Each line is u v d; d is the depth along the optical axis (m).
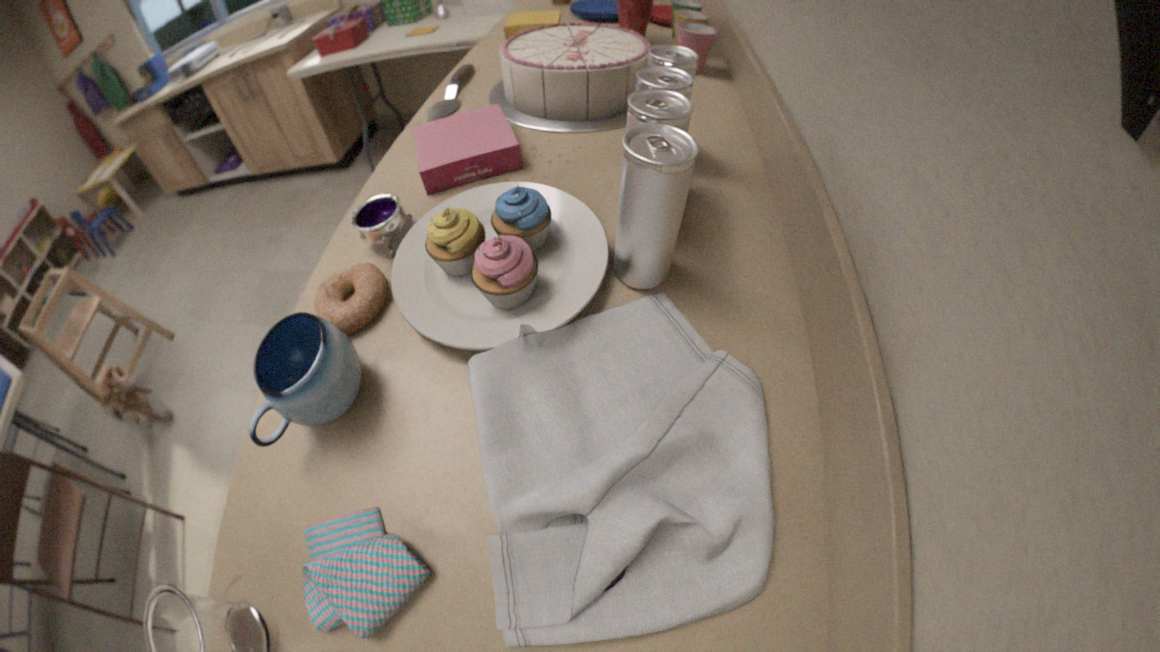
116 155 1.648
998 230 0.159
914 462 0.227
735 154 0.545
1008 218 0.150
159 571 0.865
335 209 1.782
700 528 0.279
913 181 0.238
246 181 1.980
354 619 0.233
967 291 0.189
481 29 1.240
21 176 0.946
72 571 0.457
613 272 0.425
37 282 1.330
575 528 0.294
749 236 0.459
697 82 0.669
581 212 0.440
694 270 0.429
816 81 0.381
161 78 1.244
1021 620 0.102
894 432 0.247
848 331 0.310
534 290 0.404
